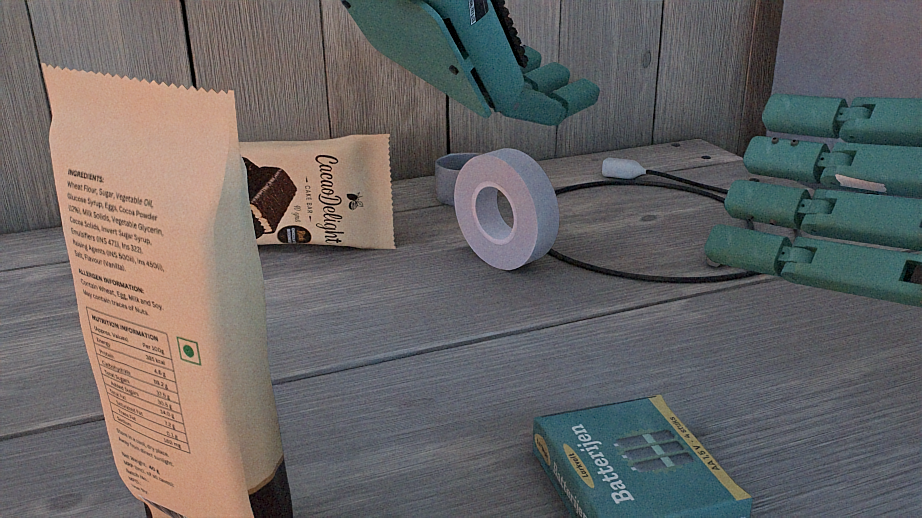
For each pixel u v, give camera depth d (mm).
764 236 318
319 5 626
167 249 237
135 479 294
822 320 473
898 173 297
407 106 679
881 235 294
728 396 407
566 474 334
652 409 367
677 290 509
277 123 647
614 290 510
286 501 284
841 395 407
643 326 469
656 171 676
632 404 371
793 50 709
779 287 510
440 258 554
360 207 551
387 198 554
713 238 329
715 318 476
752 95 796
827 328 465
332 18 632
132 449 286
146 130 241
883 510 335
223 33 609
